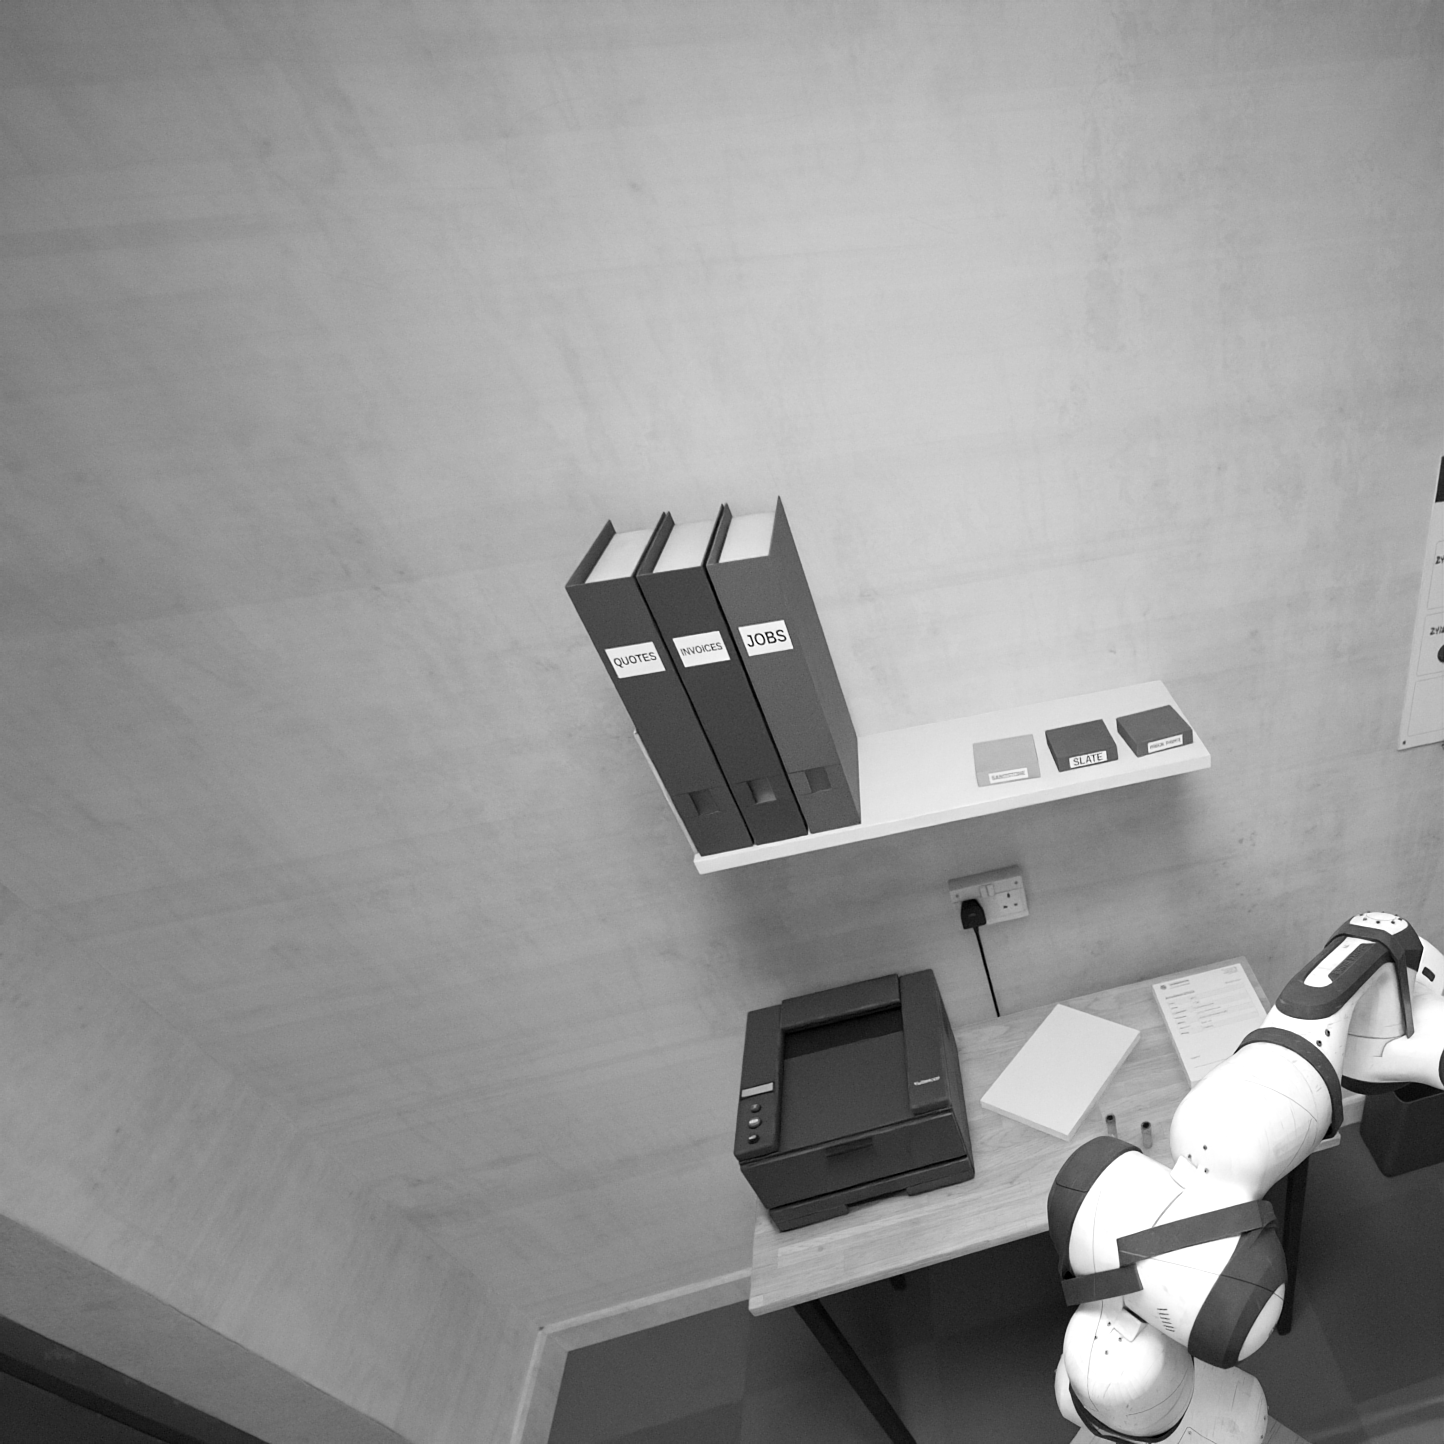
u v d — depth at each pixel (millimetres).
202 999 1353
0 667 1031
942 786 1252
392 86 838
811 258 1002
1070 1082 1607
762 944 1577
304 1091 1506
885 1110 1372
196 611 1050
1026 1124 1566
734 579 958
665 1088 1728
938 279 1047
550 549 1109
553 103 874
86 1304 1222
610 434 1053
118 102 800
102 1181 1213
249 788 1186
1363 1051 883
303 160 852
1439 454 1354
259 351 926
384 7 808
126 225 847
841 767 1131
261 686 1116
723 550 1020
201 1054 1401
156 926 1266
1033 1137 1546
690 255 972
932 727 1387
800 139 939
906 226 1008
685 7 858
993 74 949
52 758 1102
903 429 1134
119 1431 1324
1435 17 1022
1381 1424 1921
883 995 1521
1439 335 1244
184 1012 1358
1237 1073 660
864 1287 2234
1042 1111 1562
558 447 1047
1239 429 1249
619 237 948
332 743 1180
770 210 967
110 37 777
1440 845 1906
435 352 964
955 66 937
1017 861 1618
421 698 1175
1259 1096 644
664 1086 1724
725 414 1072
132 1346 1296
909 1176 1430
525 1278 1966
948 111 957
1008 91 960
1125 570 1331
